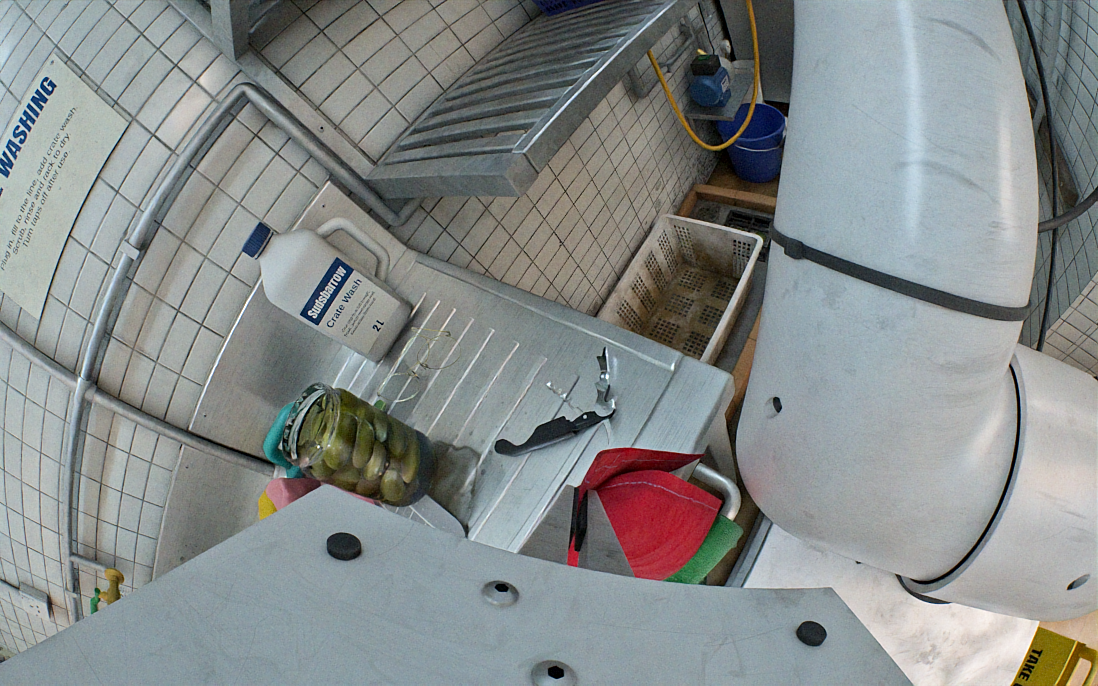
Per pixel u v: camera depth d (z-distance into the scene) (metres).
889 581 0.194
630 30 0.352
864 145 0.071
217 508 0.490
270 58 0.352
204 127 0.308
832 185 0.086
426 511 0.359
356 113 0.499
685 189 1.350
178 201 0.341
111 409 0.300
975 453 0.069
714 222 1.300
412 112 0.568
